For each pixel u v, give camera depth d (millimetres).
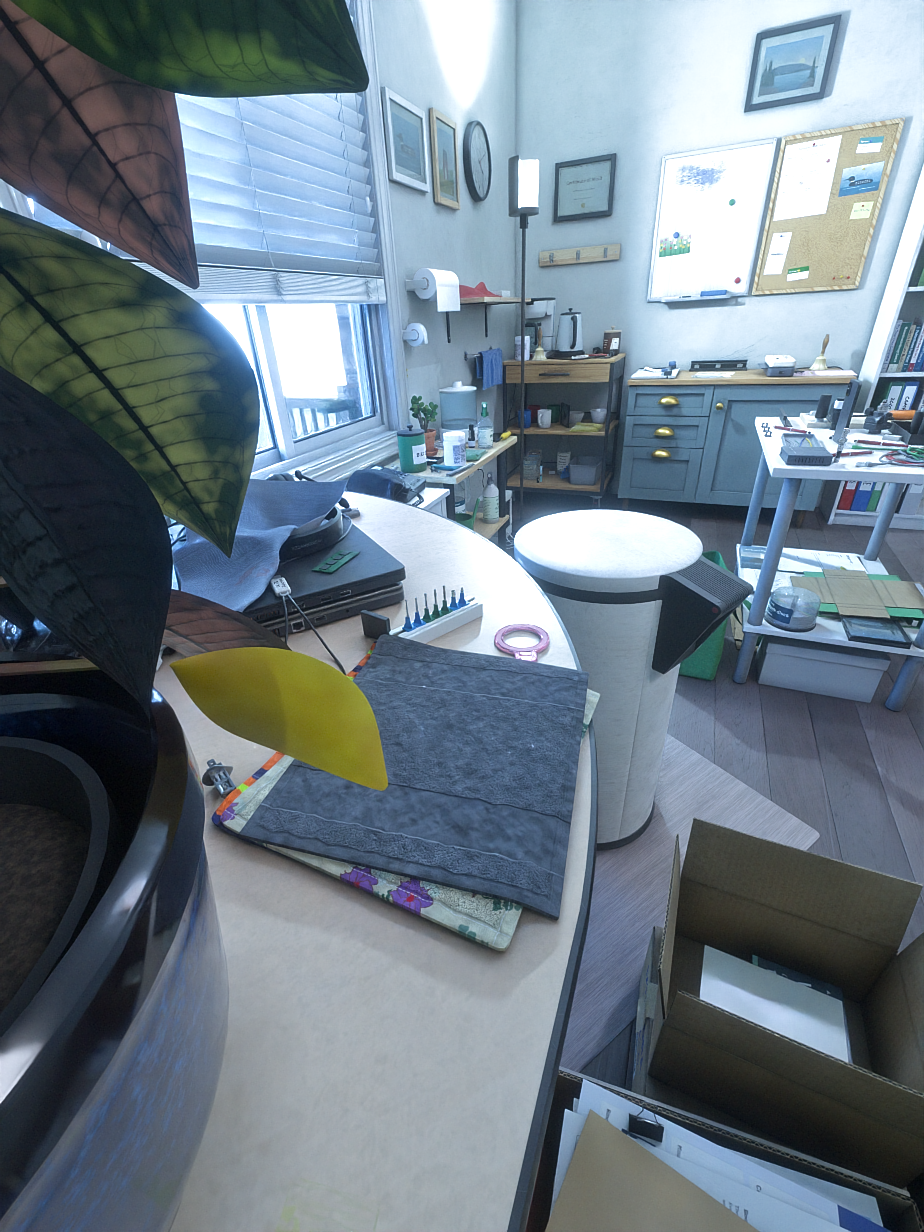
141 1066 130
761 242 2608
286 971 299
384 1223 214
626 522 1031
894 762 1367
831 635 1503
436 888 330
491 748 428
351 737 182
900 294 2285
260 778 416
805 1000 704
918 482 1217
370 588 647
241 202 1313
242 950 311
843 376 2408
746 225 2591
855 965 719
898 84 2205
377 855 348
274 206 1406
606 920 1051
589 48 2516
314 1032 273
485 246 2645
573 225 2873
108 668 114
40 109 148
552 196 2848
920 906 1044
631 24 2424
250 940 316
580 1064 853
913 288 2259
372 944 310
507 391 3276
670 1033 624
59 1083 101
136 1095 130
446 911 317
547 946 304
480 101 2357
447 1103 245
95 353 145
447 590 708
